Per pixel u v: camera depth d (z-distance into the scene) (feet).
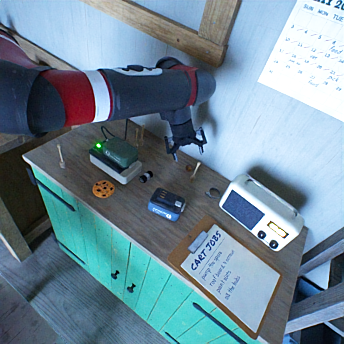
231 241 2.640
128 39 2.954
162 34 2.540
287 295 2.380
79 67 3.726
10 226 3.842
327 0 1.804
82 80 1.215
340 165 2.416
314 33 1.942
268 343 2.061
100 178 2.842
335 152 2.374
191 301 2.561
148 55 2.925
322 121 2.282
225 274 2.369
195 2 2.310
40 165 2.777
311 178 2.661
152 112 1.593
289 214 2.439
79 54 3.567
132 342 4.161
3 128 1.083
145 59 2.981
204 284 2.258
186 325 3.096
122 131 3.505
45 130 1.201
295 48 2.060
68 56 3.723
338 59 1.951
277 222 2.401
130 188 2.841
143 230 2.511
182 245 2.483
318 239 3.067
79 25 3.257
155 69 1.541
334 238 2.791
